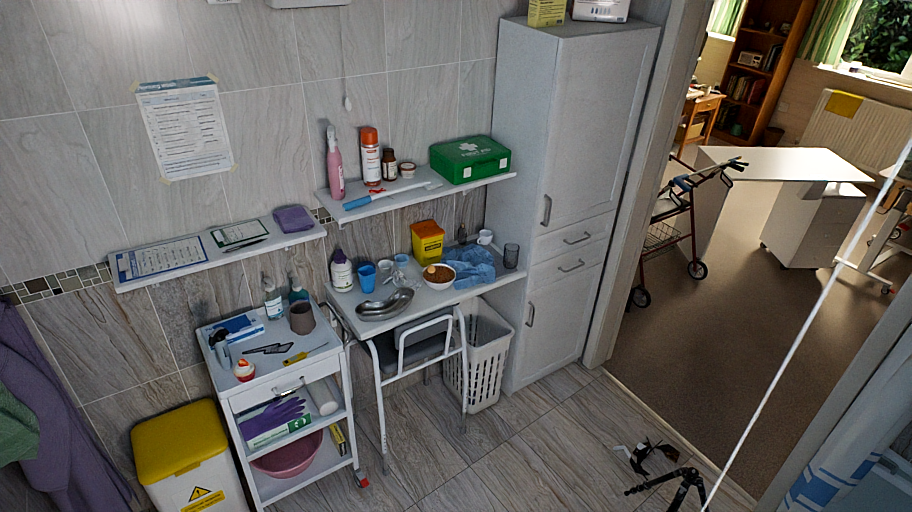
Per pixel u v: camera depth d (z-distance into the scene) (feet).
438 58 6.273
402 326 6.437
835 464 4.660
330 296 6.901
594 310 9.176
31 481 5.125
